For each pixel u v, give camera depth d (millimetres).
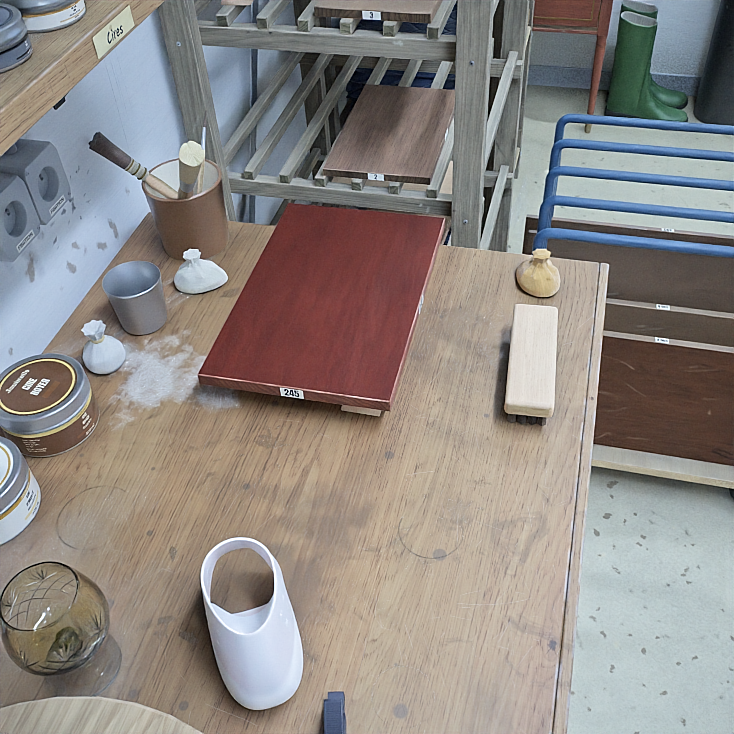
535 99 3193
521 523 825
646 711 1537
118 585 798
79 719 637
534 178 2808
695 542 1784
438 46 1155
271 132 1477
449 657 731
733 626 1645
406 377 976
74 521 854
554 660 724
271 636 654
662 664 1598
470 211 1298
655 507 1852
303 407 950
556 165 1681
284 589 704
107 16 769
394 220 1103
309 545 819
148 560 816
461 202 1291
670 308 1715
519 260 1120
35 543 837
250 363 924
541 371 908
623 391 1729
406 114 1469
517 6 1597
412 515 838
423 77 1935
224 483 879
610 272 1798
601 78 3188
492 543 810
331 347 936
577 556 796
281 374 910
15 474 821
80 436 921
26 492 838
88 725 634
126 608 780
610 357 1692
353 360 920
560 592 770
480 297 1070
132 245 1189
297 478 878
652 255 1750
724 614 1664
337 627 756
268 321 973
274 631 657
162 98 1282
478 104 1169
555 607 759
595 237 1418
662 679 1577
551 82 3249
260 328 965
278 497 862
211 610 665
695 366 1654
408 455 893
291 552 815
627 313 1738
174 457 907
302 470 886
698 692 1557
